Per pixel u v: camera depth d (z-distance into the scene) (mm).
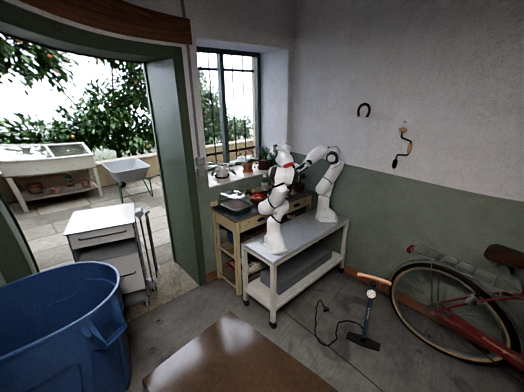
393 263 2541
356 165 2560
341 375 1925
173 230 2924
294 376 1462
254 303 2549
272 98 3024
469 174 1929
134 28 1784
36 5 1554
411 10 1954
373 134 2363
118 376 1747
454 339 2232
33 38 1795
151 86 2384
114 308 1558
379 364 2005
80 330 1404
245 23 2301
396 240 2460
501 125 1765
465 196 1980
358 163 2539
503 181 1821
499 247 1664
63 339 1382
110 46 1728
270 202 2025
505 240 1899
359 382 1886
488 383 1992
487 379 2012
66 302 1864
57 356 1397
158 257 3231
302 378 1452
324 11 2407
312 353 2078
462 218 2029
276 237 2171
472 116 1841
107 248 2300
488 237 1953
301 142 2982
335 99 2546
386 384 1884
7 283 1769
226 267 2885
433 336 2239
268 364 1523
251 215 2413
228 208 2394
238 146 7389
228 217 2371
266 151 2997
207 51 2584
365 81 2296
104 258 2170
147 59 2131
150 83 2384
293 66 2794
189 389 1405
